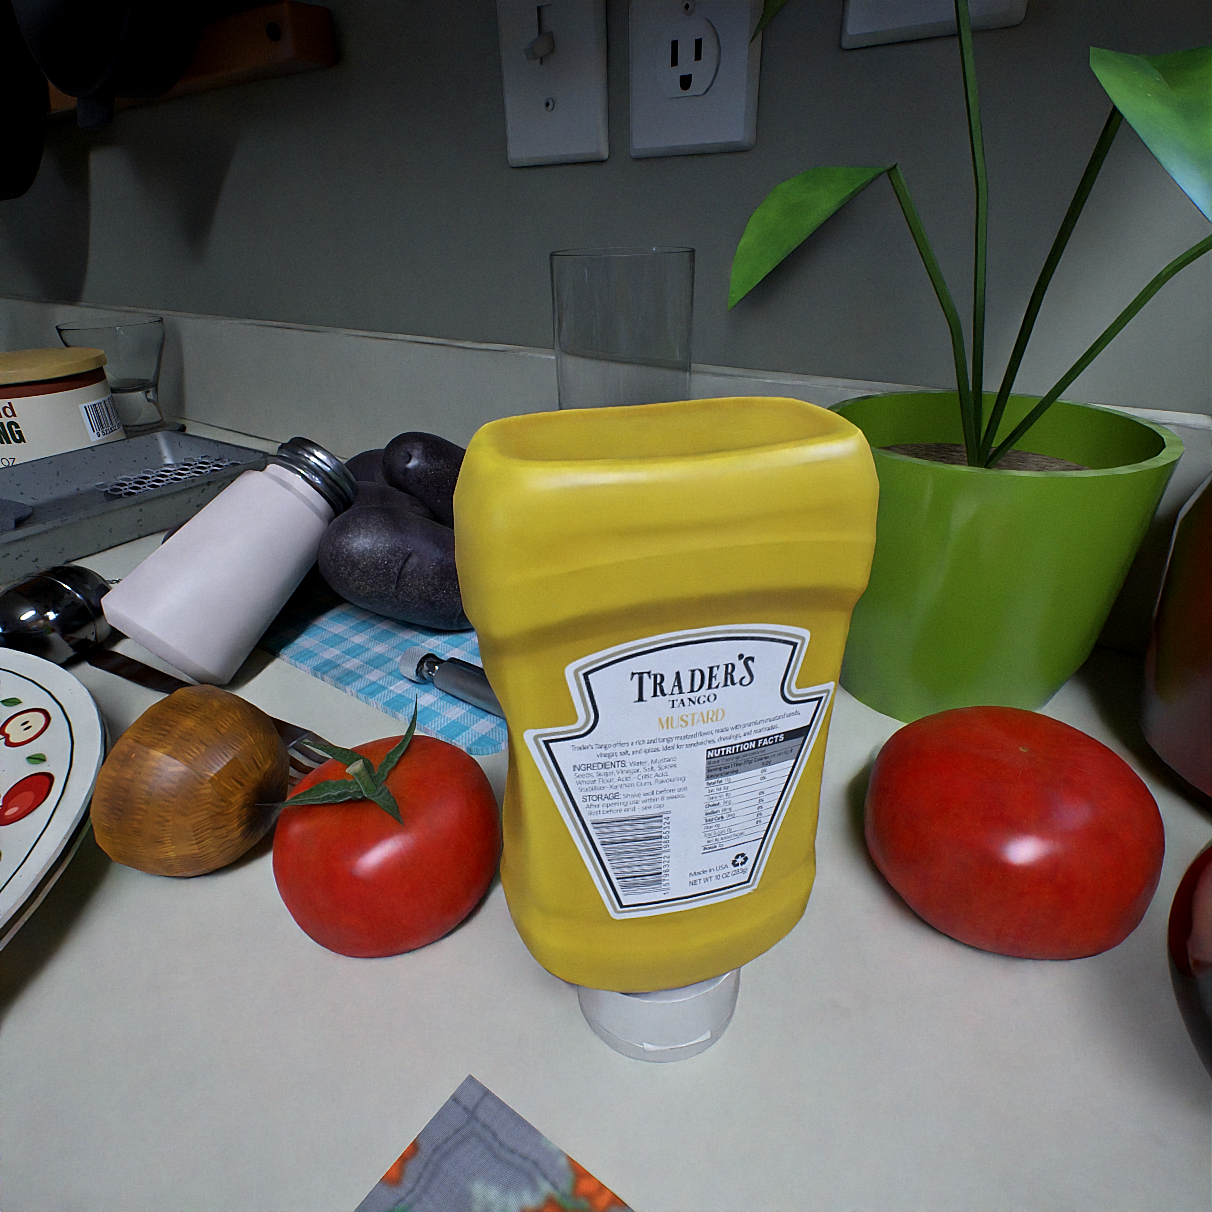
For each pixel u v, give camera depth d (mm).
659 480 108
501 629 117
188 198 638
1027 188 299
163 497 474
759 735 136
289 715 303
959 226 318
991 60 290
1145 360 299
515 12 392
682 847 144
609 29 372
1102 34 269
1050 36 278
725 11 334
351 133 500
